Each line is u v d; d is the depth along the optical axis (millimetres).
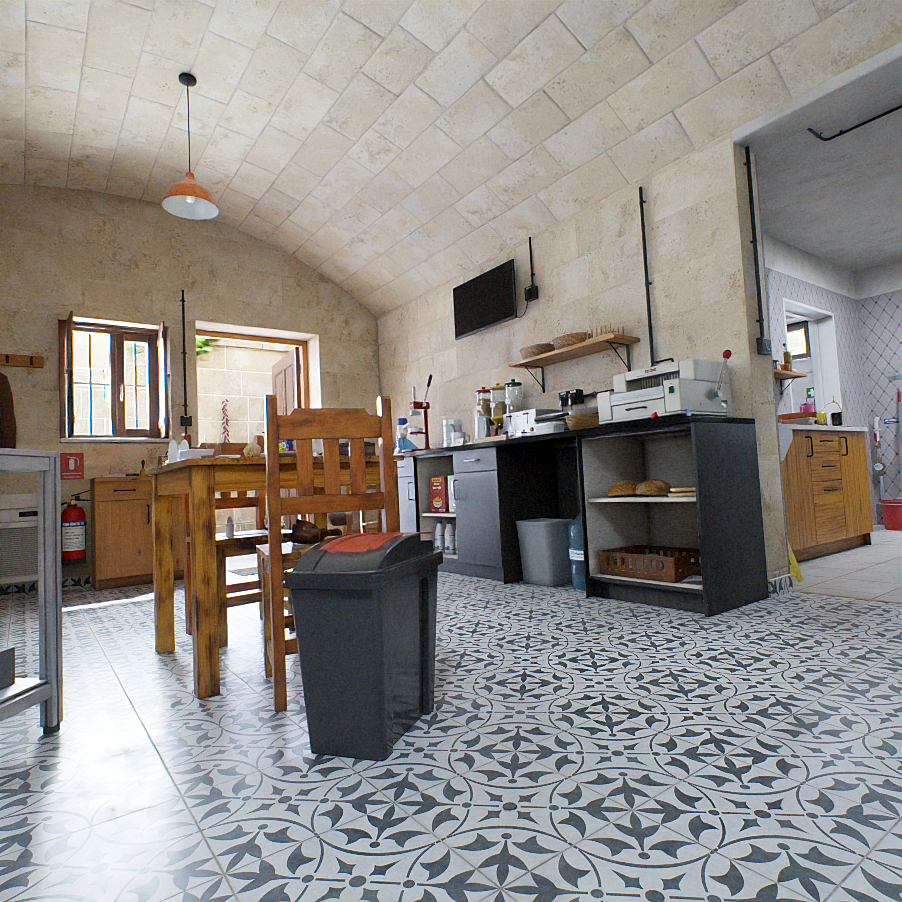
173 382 4810
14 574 3939
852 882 896
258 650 2376
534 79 3130
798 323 6708
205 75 3385
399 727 1476
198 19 2985
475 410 4707
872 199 4410
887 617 2397
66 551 4168
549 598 3108
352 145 3914
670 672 1872
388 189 4263
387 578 1357
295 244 5283
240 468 1981
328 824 1121
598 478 3166
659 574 2800
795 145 3611
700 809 1109
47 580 1647
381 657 1359
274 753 1436
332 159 4081
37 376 4269
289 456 2128
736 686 1723
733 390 2999
